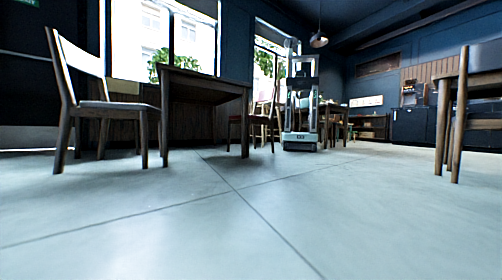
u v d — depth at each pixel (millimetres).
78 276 282
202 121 2250
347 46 4508
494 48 756
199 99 2053
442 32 3129
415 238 410
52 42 792
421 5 2654
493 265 333
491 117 819
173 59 2117
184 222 448
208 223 446
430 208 575
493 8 2638
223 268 306
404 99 3357
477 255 359
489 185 856
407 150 2381
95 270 294
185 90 1550
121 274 288
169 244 364
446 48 3083
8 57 1388
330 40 4047
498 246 390
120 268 300
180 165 1082
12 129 1418
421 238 411
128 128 1756
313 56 1850
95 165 1016
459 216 526
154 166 1036
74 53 933
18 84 1426
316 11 3207
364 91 4372
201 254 338
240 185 745
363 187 768
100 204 532
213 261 321
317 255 345
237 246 364
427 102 2985
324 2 2974
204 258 328
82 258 319
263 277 290
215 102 2209
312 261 329
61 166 832
